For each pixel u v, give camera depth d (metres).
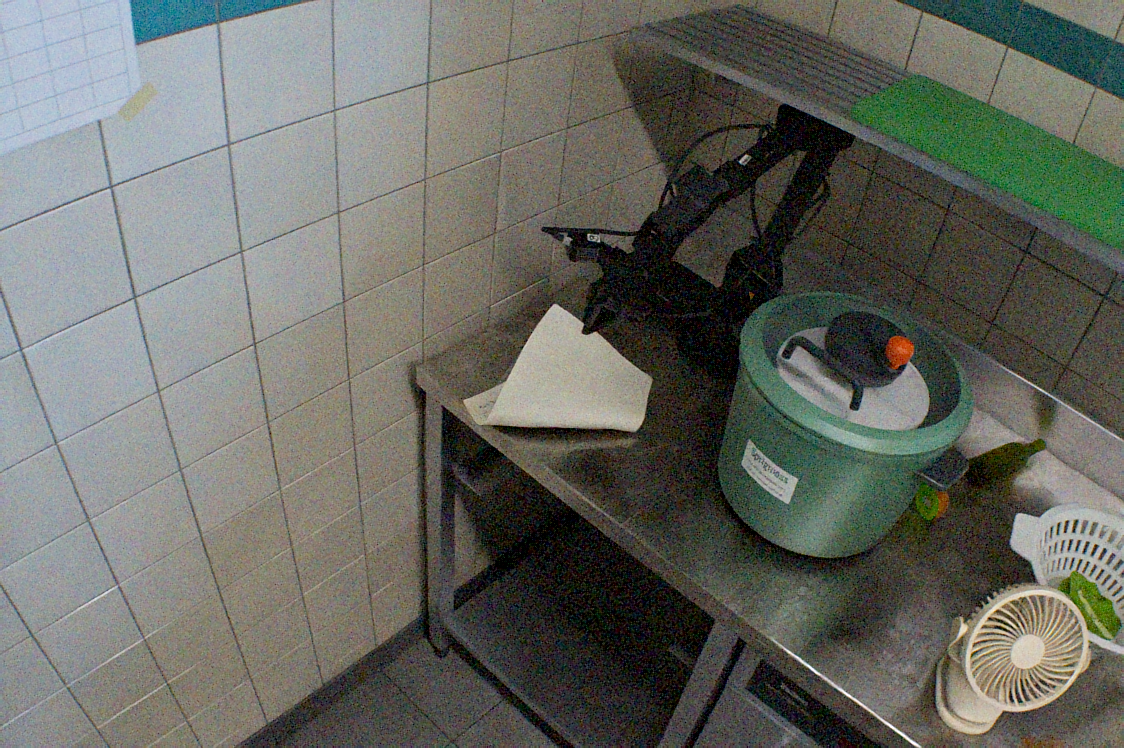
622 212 1.659
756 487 1.099
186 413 1.084
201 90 0.862
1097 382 1.277
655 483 1.220
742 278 1.355
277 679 1.583
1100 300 1.221
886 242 1.461
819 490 1.028
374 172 1.125
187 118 0.867
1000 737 0.941
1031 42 1.130
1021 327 1.341
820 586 1.107
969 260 1.361
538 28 1.211
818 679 1.003
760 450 1.064
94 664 1.162
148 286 0.939
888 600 1.098
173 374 1.034
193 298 1.001
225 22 0.839
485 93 1.204
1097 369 1.269
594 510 1.178
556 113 1.349
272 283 1.089
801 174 1.323
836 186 1.483
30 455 0.913
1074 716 0.967
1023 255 1.290
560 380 1.283
